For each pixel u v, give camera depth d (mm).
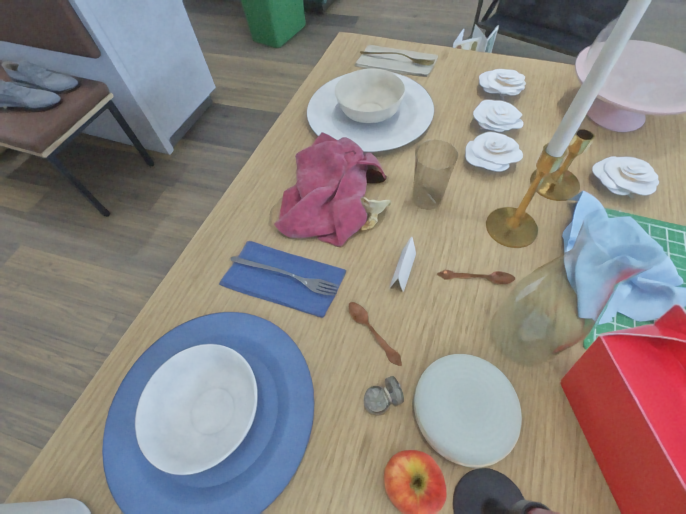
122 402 477
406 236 614
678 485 310
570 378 448
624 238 578
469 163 696
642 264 511
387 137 735
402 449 447
